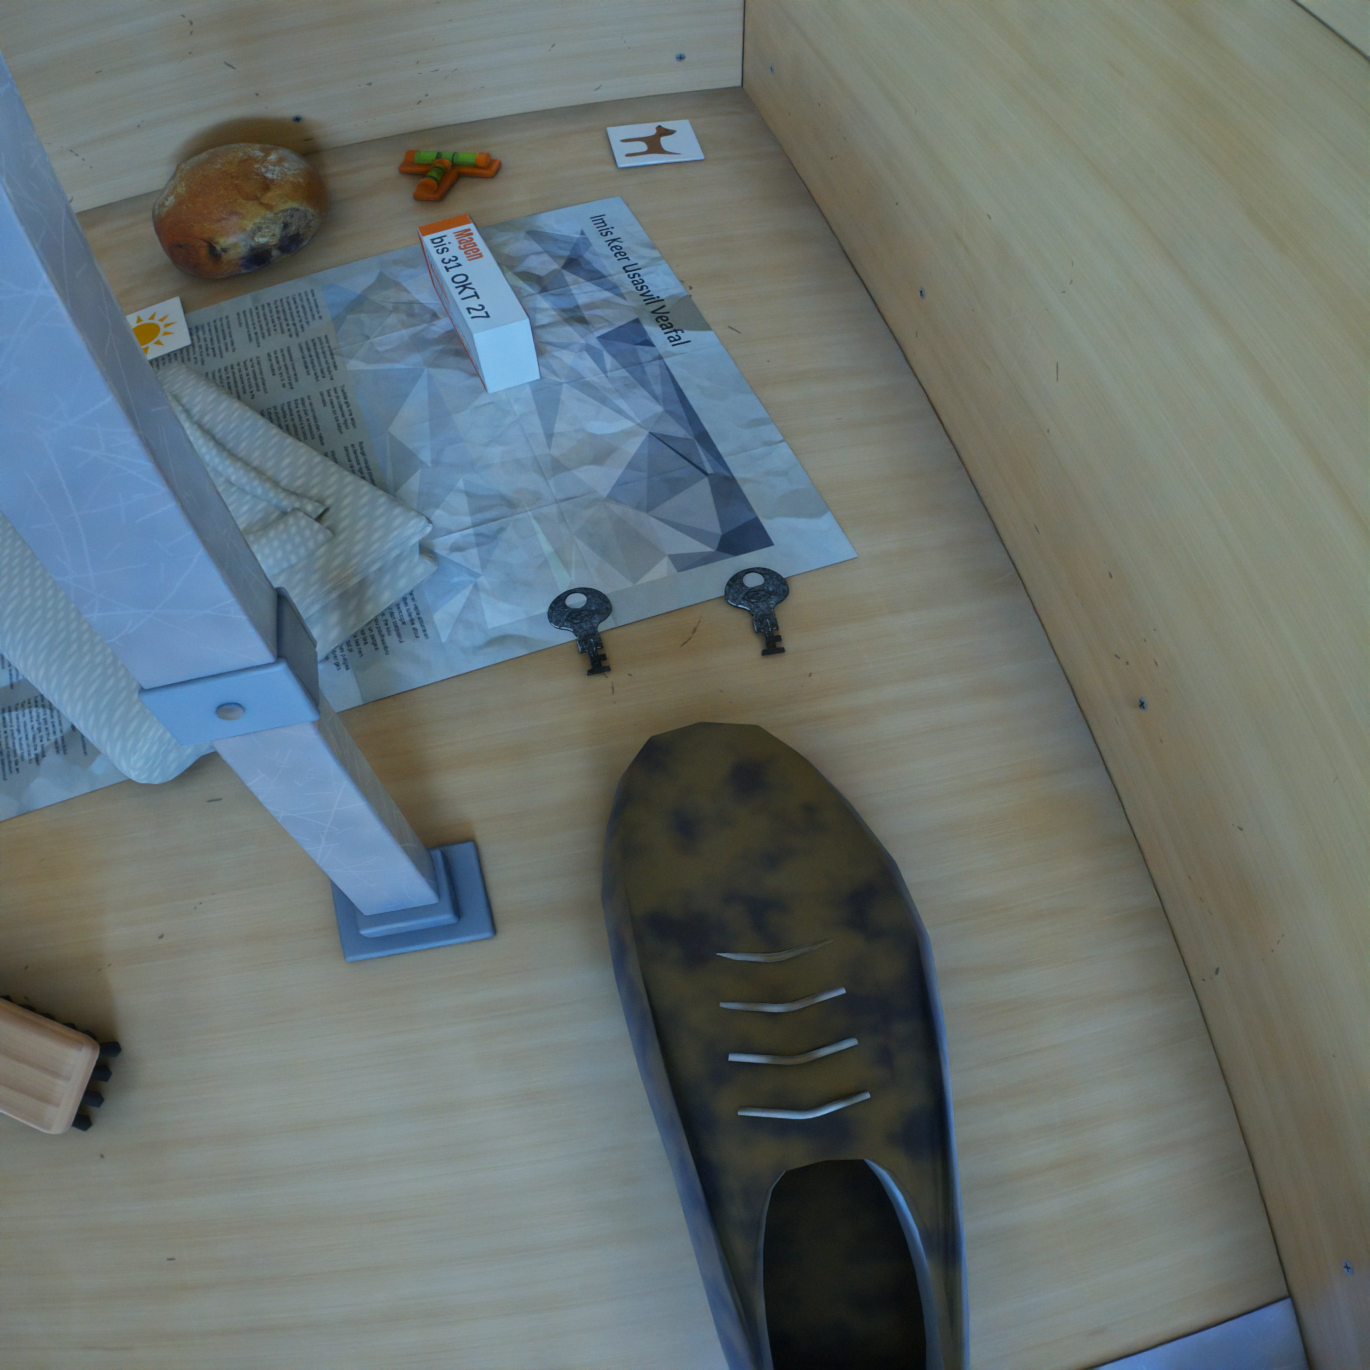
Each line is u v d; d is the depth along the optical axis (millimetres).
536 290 526
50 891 392
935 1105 277
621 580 448
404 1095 360
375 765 415
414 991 376
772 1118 272
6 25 435
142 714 380
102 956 381
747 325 513
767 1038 288
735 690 427
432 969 380
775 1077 280
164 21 470
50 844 401
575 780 411
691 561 452
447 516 464
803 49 490
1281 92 199
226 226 505
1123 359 316
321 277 537
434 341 511
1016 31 297
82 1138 349
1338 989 279
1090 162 291
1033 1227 335
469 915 384
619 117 599
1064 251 327
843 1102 272
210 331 522
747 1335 249
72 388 160
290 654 242
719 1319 266
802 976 300
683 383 495
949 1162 265
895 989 299
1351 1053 275
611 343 508
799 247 540
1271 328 240
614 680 429
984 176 361
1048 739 416
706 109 602
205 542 202
